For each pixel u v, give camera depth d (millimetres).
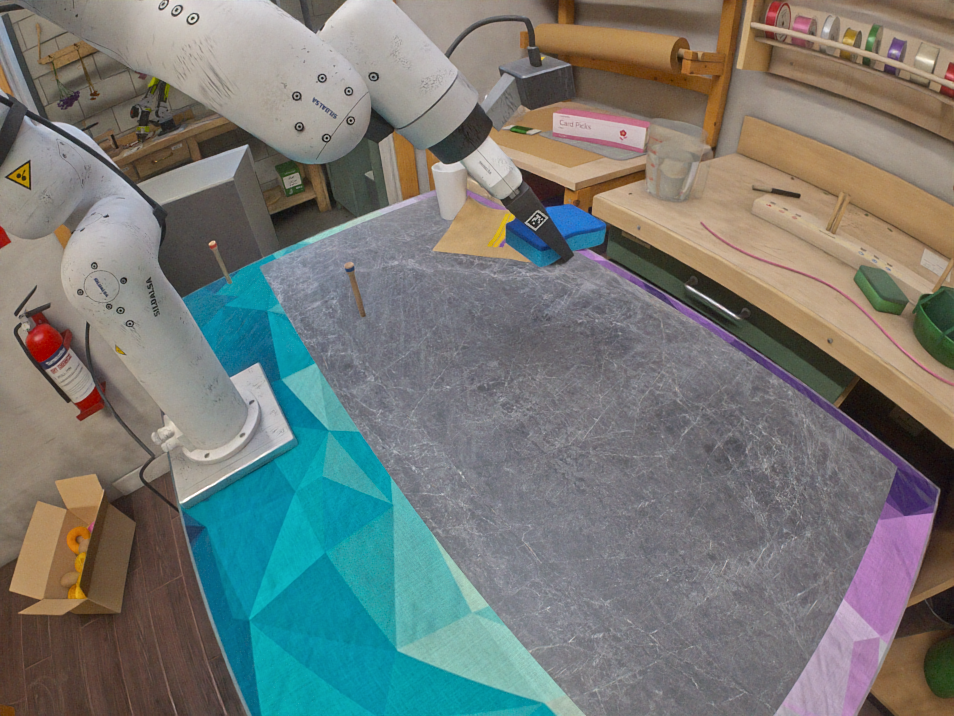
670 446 478
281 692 303
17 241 701
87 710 744
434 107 296
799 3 663
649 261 814
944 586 450
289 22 185
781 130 893
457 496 451
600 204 782
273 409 526
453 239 836
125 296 305
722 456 461
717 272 634
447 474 471
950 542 509
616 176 902
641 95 1225
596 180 871
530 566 392
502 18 287
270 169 2960
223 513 437
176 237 1352
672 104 1152
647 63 927
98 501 1104
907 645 700
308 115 216
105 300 292
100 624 949
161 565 1126
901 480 399
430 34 1090
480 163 338
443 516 435
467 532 421
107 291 289
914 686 618
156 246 352
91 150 266
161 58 168
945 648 600
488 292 705
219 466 464
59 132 231
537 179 1250
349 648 338
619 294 689
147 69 176
